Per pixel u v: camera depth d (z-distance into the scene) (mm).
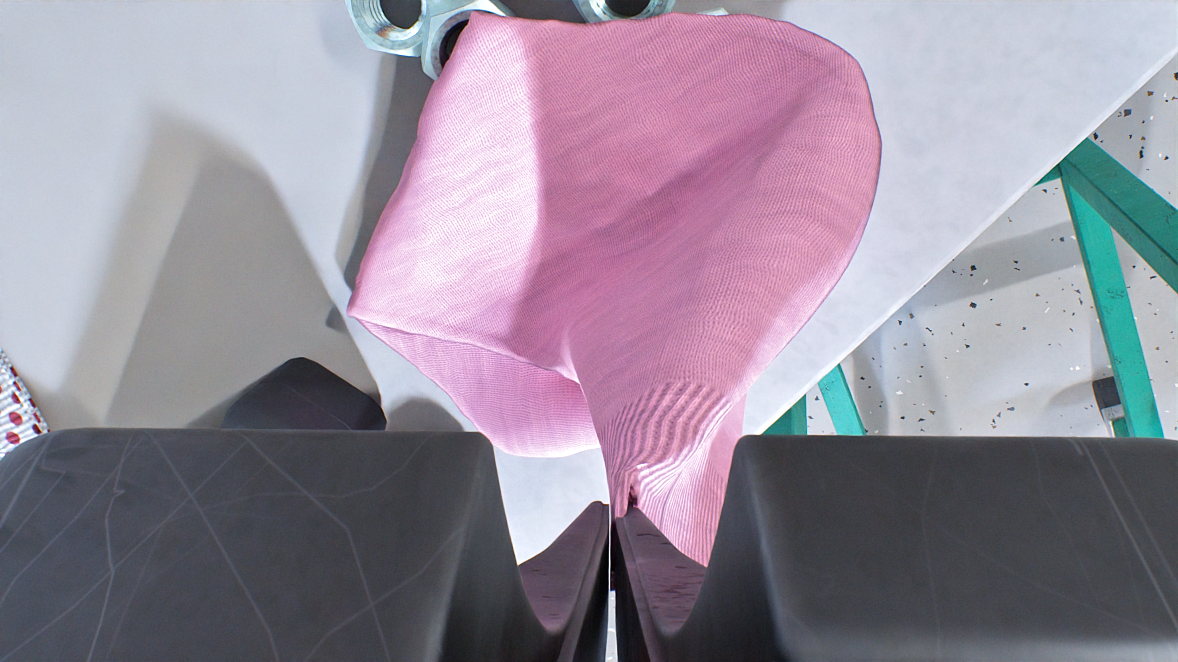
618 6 234
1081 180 814
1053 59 220
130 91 267
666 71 225
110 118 272
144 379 308
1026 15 218
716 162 226
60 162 281
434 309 268
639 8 233
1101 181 774
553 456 278
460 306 267
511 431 278
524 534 305
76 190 284
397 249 259
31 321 307
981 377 1203
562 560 103
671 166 233
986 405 1217
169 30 258
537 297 262
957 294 1166
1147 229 665
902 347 1206
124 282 294
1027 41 220
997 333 1176
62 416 321
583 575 97
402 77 251
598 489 292
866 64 229
